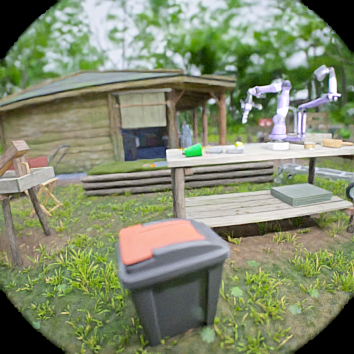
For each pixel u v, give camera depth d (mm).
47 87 4722
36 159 3006
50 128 4444
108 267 1229
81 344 702
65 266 1257
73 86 4229
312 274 1031
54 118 4390
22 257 1337
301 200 1429
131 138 6198
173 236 714
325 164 3990
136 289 601
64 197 2845
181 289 694
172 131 4780
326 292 877
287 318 782
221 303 925
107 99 4420
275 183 2841
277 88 1192
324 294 868
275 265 1161
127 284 574
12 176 1519
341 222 1560
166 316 707
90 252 1426
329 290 873
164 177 2787
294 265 1135
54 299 959
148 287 617
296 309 818
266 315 813
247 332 748
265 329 748
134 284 576
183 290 700
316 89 15234
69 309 896
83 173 4751
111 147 4686
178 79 4309
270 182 2961
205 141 8490
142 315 642
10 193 1244
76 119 4455
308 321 736
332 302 799
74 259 1338
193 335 762
